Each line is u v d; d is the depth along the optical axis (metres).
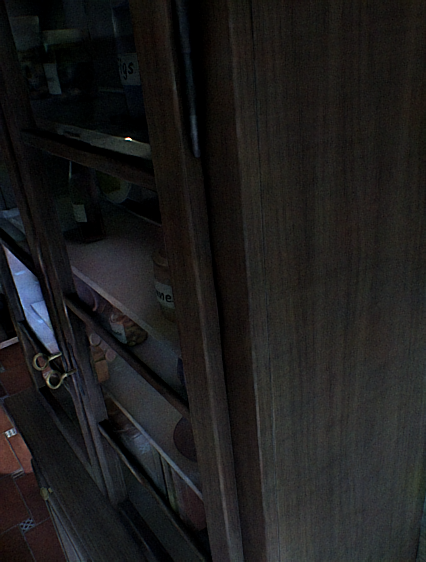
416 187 0.489
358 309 0.499
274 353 0.445
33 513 2.206
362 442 0.597
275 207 0.387
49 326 1.285
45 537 2.094
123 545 1.040
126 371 1.079
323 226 0.427
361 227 0.458
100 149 1.261
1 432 2.685
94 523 1.093
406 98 0.436
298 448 0.519
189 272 0.426
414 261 0.531
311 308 0.455
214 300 0.440
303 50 0.353
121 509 1.033
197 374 0.485
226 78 0.333
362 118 0.411
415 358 0.606
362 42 0.383
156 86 0.367
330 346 0.492
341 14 0.362
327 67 0.371
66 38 0.889
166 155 0.389
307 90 0.367
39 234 0.794
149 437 0.904
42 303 1.393
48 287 0.881
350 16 0.368
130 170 0.457
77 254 0.969
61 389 1.513
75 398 1.016
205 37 0.336
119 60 0.626
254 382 0.444
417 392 0.640
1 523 2.175
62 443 1.318
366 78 0.399
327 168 0.406
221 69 0.334
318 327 0.470
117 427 1.339
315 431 0.527
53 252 0.785
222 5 0.313
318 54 0.362
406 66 0.422
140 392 1.013
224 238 0.402
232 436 0.520
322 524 0.606
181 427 0.893
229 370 0.474
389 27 0.395
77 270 0.909
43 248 0.804
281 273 0.416
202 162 0.386
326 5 0.351
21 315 1.317
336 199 0.425
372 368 0.554
